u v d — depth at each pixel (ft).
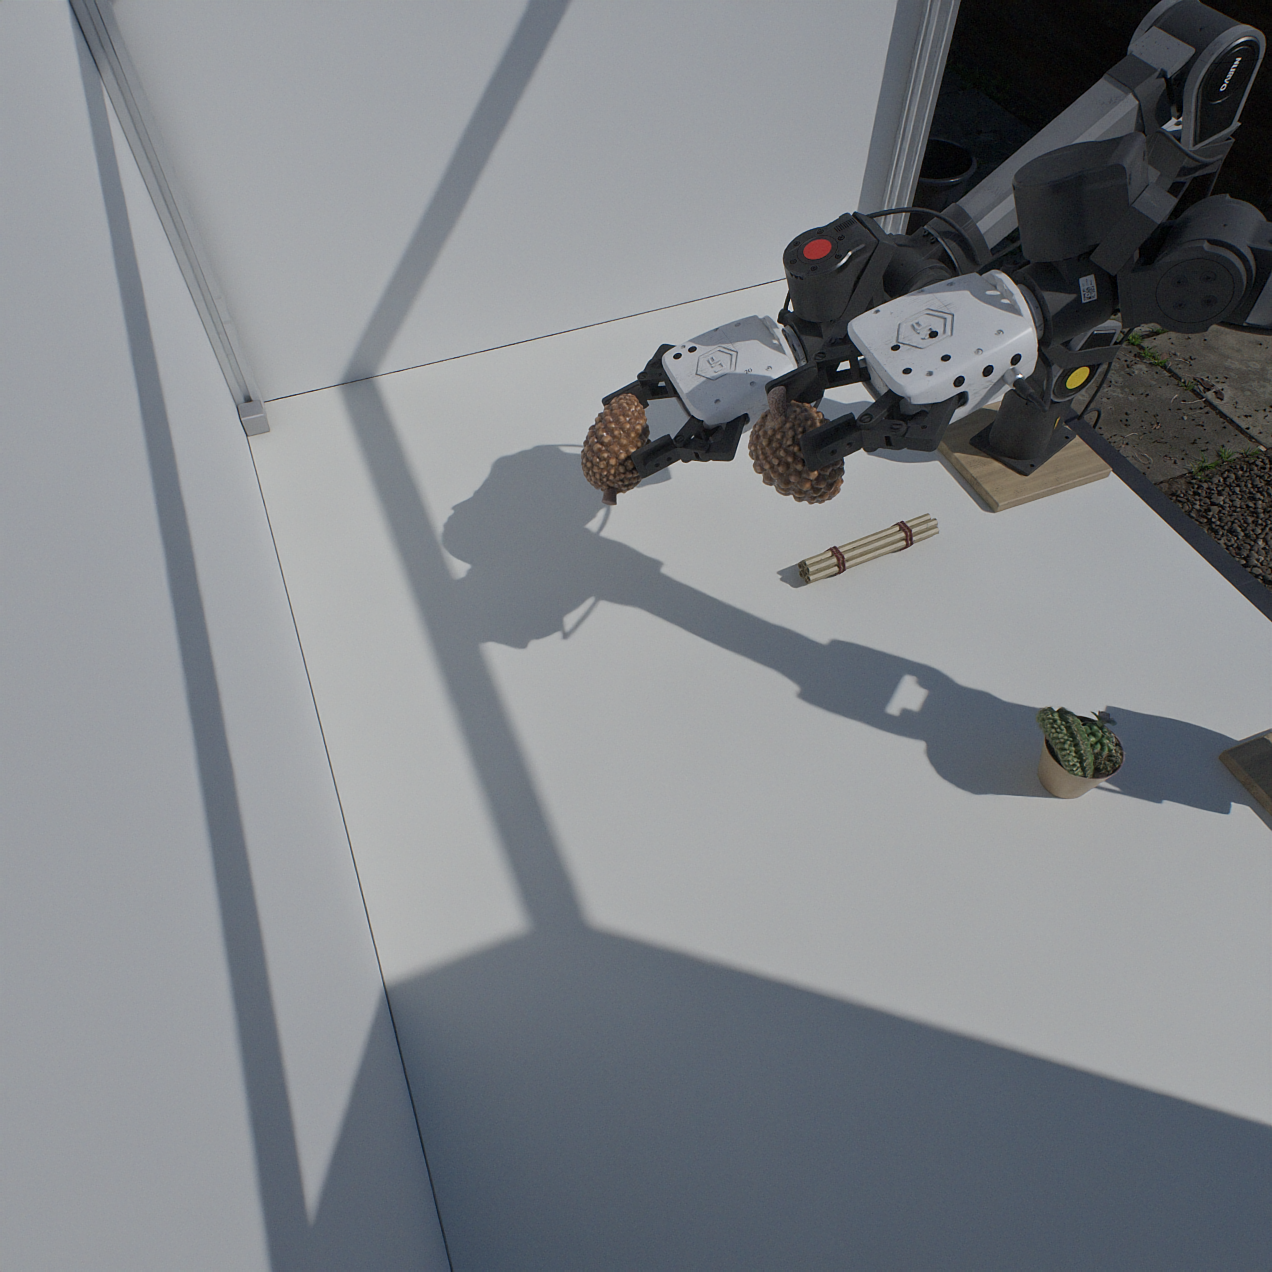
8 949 0.628
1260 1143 2.352
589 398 4.046
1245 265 2.012
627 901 2.709
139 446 1.600
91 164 2.140
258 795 1.643
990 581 3.425
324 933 1.875
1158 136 2.899
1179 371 8.218
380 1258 1.472
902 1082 2.426
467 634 3.287
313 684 3.162
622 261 4.176
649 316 4.395
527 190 3.790
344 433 3.912
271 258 3.617
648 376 3.051
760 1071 2.440
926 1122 2.372
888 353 2.247
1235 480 7.453
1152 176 2.985
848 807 2.886
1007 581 3.425
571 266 4.101
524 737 3.036
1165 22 2.720
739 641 3.266
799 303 2.818
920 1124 2.369
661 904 2.704
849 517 3.620
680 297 4.425
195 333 3.202
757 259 4.433
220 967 1.091
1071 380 3.391
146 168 3.170
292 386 4.026
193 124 3.216
